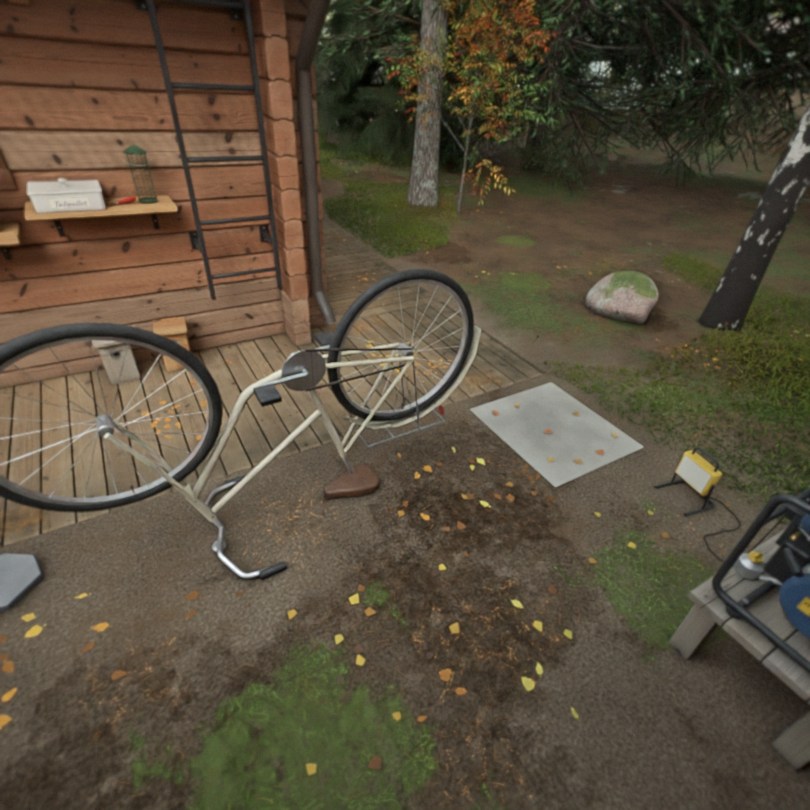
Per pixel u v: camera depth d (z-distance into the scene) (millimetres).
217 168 2711
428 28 5366
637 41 7862
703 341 3603
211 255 2926
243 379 2955
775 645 1462
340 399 1925
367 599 1823
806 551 1418
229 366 3063
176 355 1494
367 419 2036
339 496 2204
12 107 2203
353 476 2266
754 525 1391
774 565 1488
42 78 2201
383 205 6236
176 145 2557
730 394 3089
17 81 2170
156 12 2268
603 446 2613
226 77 2514
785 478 2467
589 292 4112
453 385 2240
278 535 2036
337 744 1452
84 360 2895
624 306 3811
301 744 1448
